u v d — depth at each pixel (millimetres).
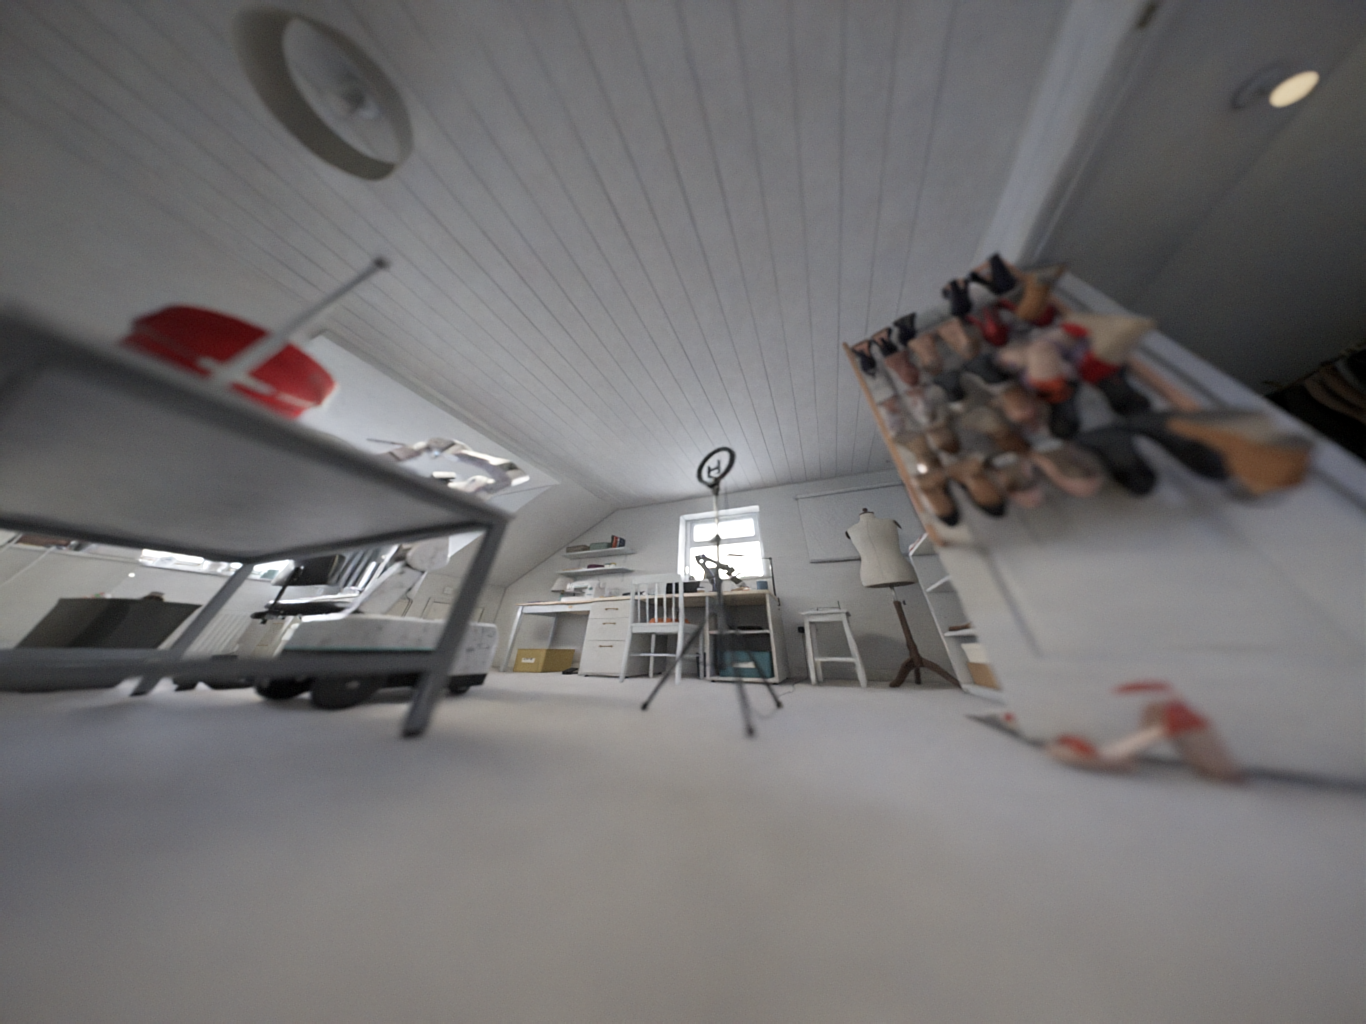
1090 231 1380
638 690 1628
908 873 302
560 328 1797
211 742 686
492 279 1565
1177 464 756
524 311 1708
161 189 1264
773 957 218
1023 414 845
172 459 755
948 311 1340
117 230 1307
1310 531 612
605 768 559
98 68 1000
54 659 412
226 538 1309
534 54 969
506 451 2768
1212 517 697
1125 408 780
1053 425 858
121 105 1068
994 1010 187
